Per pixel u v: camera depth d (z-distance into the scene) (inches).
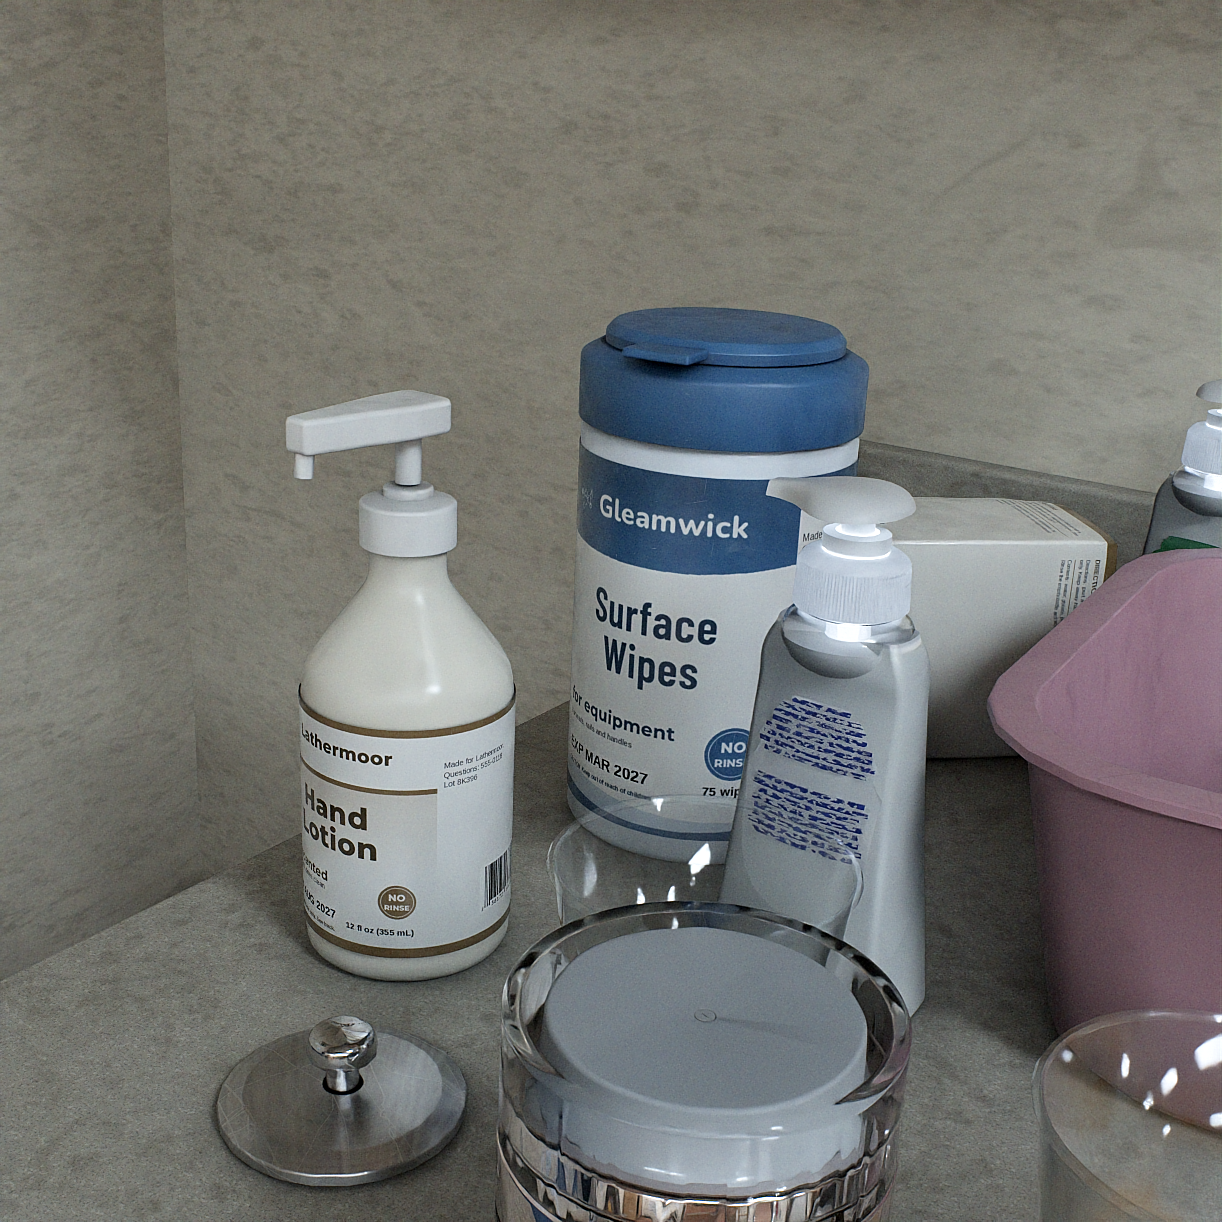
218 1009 19.89
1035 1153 17.88
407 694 19.25
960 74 31.26
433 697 19.32
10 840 45.42
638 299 36.90
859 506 17.97
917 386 33.46
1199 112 28.91
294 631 46.62
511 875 23.49
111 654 46.99
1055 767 17.12
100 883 48.63
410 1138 17.29
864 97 32.52
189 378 46.49
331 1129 17.30
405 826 19.71
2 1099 18.00
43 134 41.19
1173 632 24.58
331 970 20.85
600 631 23.55
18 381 42.26
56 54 40.97
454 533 19.76
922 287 32.84
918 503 28.79
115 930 21.55
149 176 44.27
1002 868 24.34
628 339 22.40
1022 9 30.26
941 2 31.11
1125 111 29.65
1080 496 31.26
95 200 42.97
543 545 40.38
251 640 47.83
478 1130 17.87
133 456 46.03
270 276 43.54
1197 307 29.80
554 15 36.26
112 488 45.66
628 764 23.74
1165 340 30.29
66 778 46.62
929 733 27.82
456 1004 20.23
